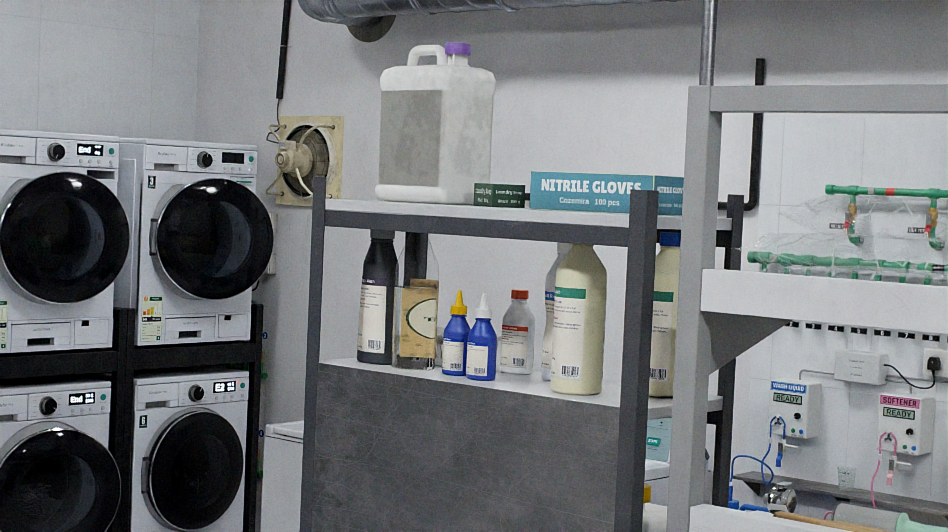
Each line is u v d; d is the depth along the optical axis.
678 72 5.808
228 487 6.856
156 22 7.351
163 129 7.420
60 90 6.987
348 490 2.919
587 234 2.570
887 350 5.277
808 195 5.461
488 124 2.929
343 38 6.916
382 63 6.766
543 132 6.211
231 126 7.391
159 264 6.591
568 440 2.594
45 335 6.191
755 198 5.578
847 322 2.280
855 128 5.346
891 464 5.145
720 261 5.698
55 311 6.218
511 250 6.318
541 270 6.221
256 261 6.682
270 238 6.712
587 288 2.645
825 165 5.419
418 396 2.806
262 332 7.017
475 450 2.722
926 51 5.191
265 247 6.699
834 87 2.290
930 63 5.182
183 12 7.464
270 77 7.218
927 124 5.182
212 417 6.777
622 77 5.968
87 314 6.331
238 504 6.988
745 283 2.387
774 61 5.552
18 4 6.803
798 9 5.491
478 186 2.839
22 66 6.837
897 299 2.230
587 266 2.649
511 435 2.671
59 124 6.994
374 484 2.877
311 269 2.978
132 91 7.275
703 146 2.431
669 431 5.398
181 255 6.539
